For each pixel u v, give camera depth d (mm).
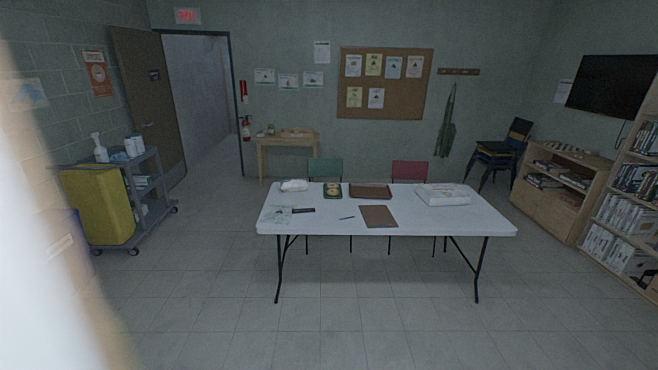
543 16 3683
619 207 2505
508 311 2201
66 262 203
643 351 1934
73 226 2176
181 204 3587
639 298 2368
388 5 3584
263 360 1793
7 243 163
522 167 3616
